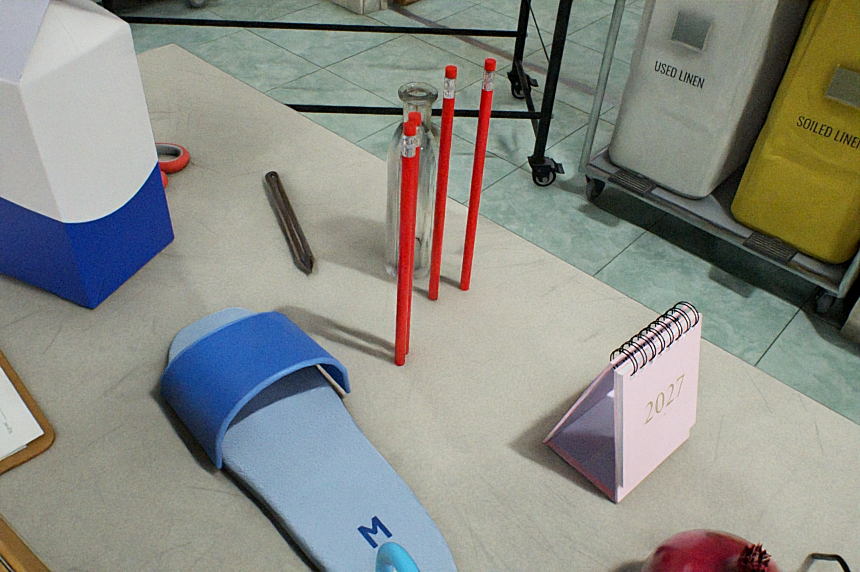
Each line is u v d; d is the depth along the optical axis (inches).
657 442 18.29
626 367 16.39
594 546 17.43
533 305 23.30
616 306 23.46
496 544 17.34
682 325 17.44
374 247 24.96
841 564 16.07
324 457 18.21
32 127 18.10
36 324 21.63
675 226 77.11
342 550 16.48
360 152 29.13
